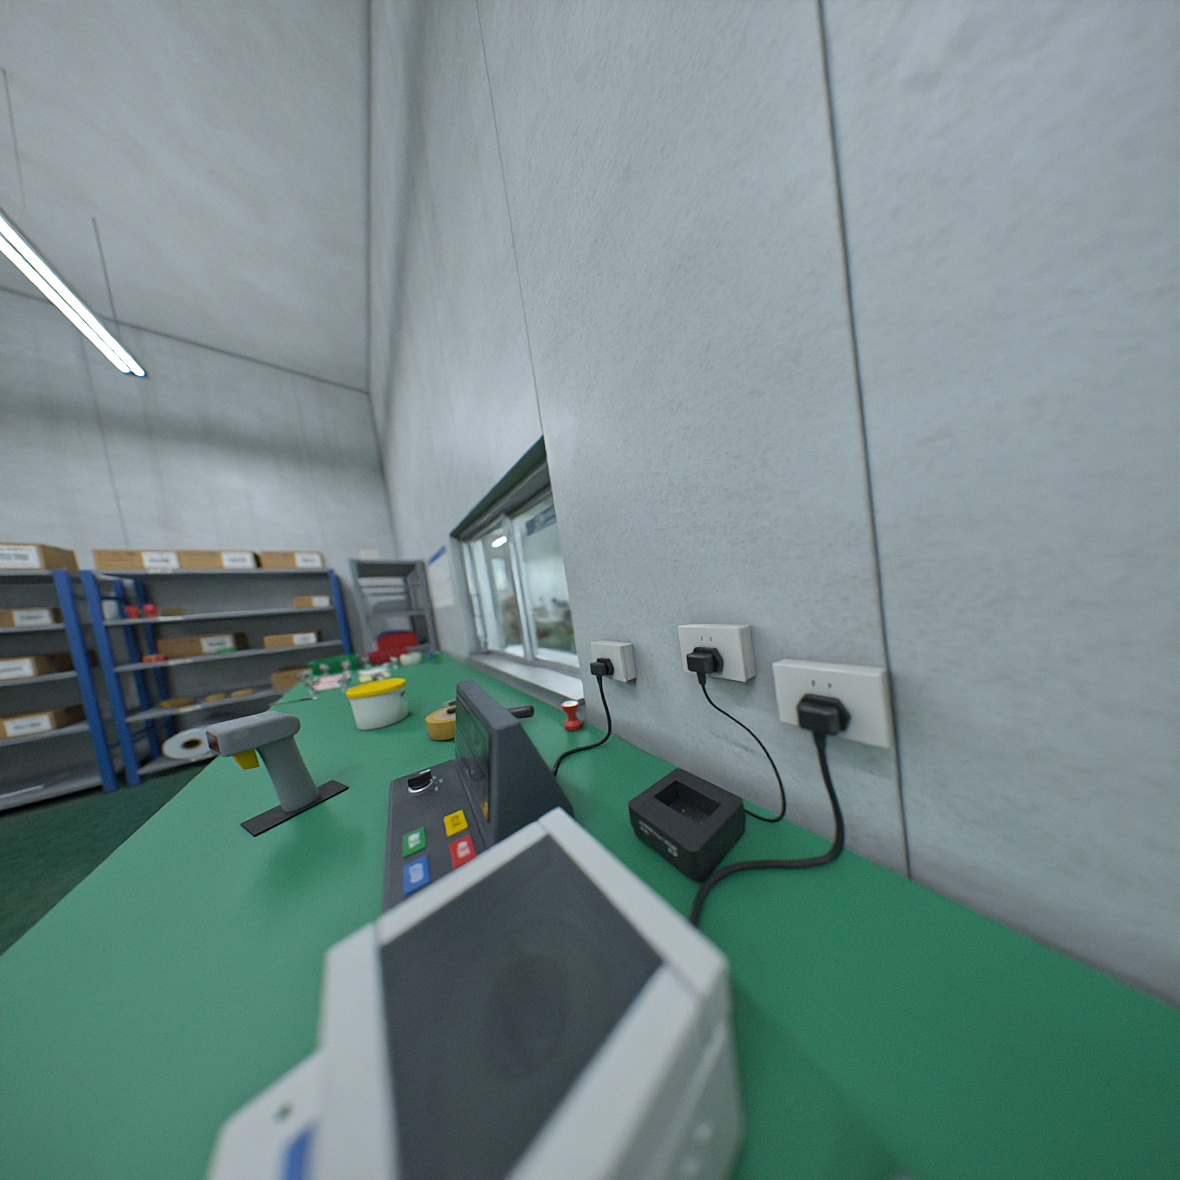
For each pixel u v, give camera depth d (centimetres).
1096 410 18.0
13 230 117.0
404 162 114.5
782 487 31.4
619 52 38.7
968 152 20.1
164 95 134.9
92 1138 16.1
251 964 23.8
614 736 57.1
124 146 147.9
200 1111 16.7
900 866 28.4
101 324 154.6
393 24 102.0
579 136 45.9
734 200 31.0
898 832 28.1
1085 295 17.7
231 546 258.3
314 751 62.0
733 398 34.0
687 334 37.1
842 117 24.3
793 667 30.1
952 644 23.8
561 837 22.3
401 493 248.2
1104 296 17.3
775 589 33.4
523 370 68.7
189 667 241.1
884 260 23.6
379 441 319.1
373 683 79.3
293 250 194.9
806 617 31.5
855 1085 15.7
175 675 236.6
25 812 170.9
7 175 153.8
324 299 226.2
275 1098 14.1
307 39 124.8
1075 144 17.3
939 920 22.7
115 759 212.8
